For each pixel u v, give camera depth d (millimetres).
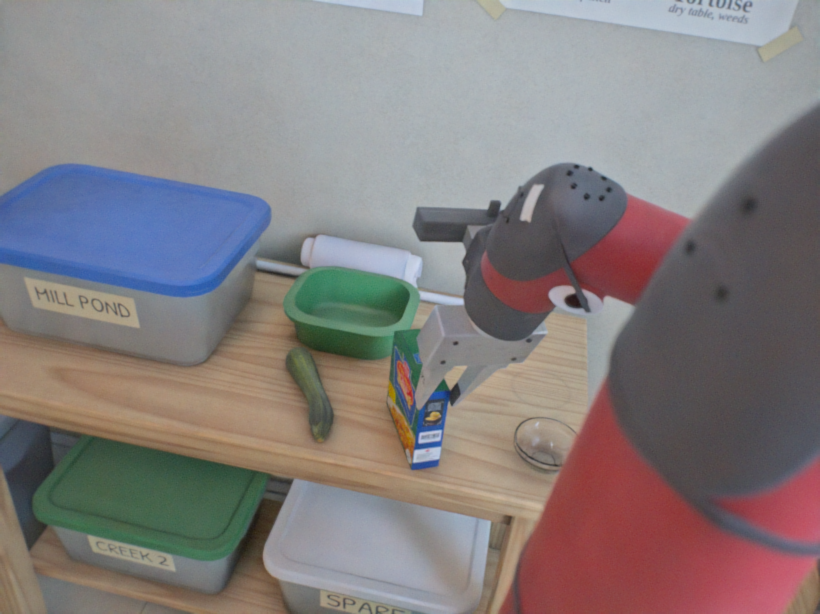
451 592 1218
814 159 182
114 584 1344
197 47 1165
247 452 949
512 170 1177
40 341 1067
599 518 245
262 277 1271
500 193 1202
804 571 211
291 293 1114
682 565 218
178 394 1003
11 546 1269
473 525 1339
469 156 1178
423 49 1102
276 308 1197
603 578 245
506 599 326
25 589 1336
